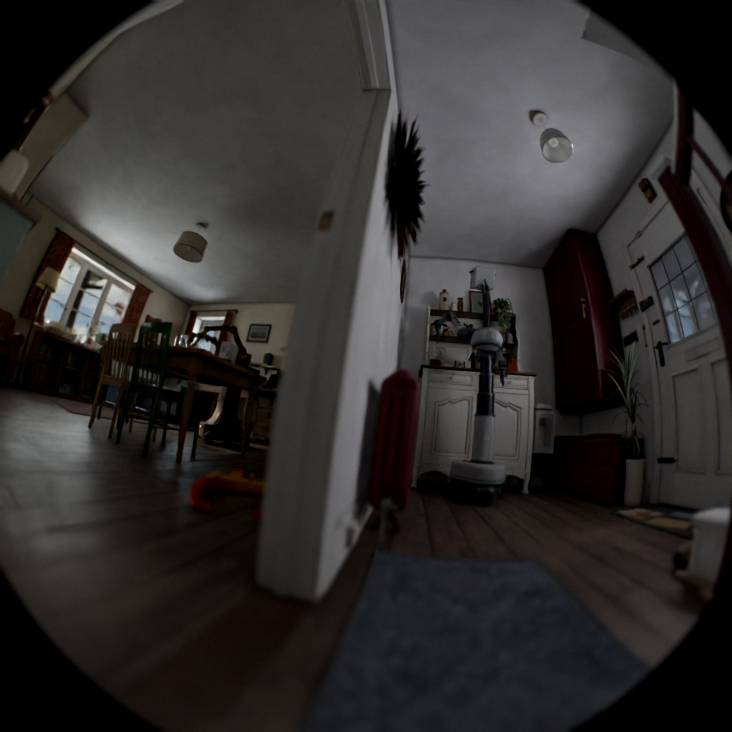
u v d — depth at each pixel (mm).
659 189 1009
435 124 1410
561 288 2296
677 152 349
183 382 4236
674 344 1087
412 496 1678
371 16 578
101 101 906
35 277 1880
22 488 371
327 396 582
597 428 1926
